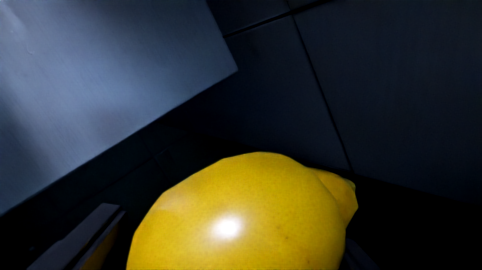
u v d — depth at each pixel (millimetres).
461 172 214
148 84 271
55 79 239
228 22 337
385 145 255
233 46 357
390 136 246
